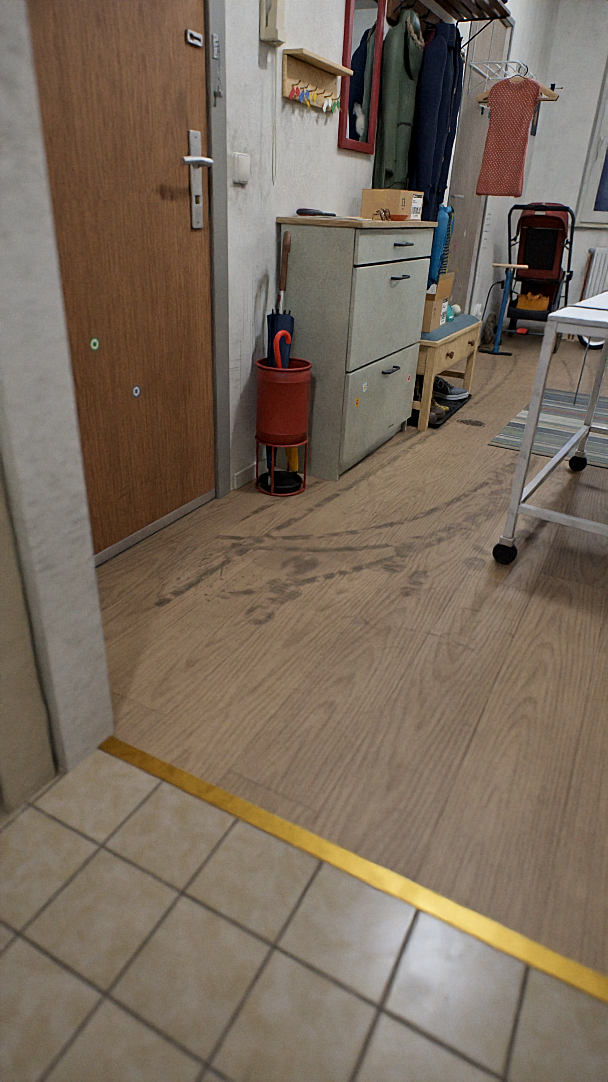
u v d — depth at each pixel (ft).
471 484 8.408
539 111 17.026
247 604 5.662
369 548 6.697
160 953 3.013
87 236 5.055
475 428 10.621
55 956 2.983
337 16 7.406
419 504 7.761
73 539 3.470
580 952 3.102
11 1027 2.725
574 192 17.431
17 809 3.682
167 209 5.759
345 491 8.021
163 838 3.553
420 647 5.210
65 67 4.534
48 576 3.376
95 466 5.751
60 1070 2.599
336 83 7.642
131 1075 2.593
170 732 4.261
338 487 8.127
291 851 3.515
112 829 3.591
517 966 3.031
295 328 7.727
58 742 3.846
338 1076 2.619
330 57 7.486
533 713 4.575
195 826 3.630
